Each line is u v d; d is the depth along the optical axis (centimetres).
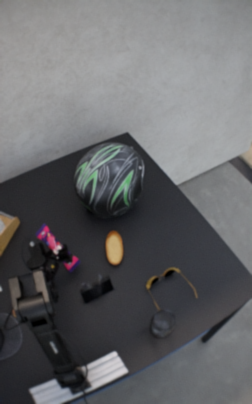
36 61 118.8
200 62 168.6
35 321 63.2
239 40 169.5
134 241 119.7
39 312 62.0
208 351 170.5
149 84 162.4
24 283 67.9
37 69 122.0
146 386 158.0
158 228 123.3
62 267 112.7
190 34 149.1
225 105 211.8
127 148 116.3
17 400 80.3
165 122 192.1
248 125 249.0
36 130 145.5
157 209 129.1
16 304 62.3
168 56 154.0
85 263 113.8
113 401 152.0
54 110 143.0
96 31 122.6
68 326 98.4
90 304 103.7
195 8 136.7
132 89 159.1
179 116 194.8
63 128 154.0
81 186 113.1
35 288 67.6
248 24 162.1
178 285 107.9
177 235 121.1
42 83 128.6
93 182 110.1
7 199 133.0
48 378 86.4
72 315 101.0
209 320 99.1
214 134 230.9
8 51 108.1
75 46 123.3
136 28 131.3
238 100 215.7
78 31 118.2
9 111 129.3
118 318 100.5
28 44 110.7
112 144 115.9
